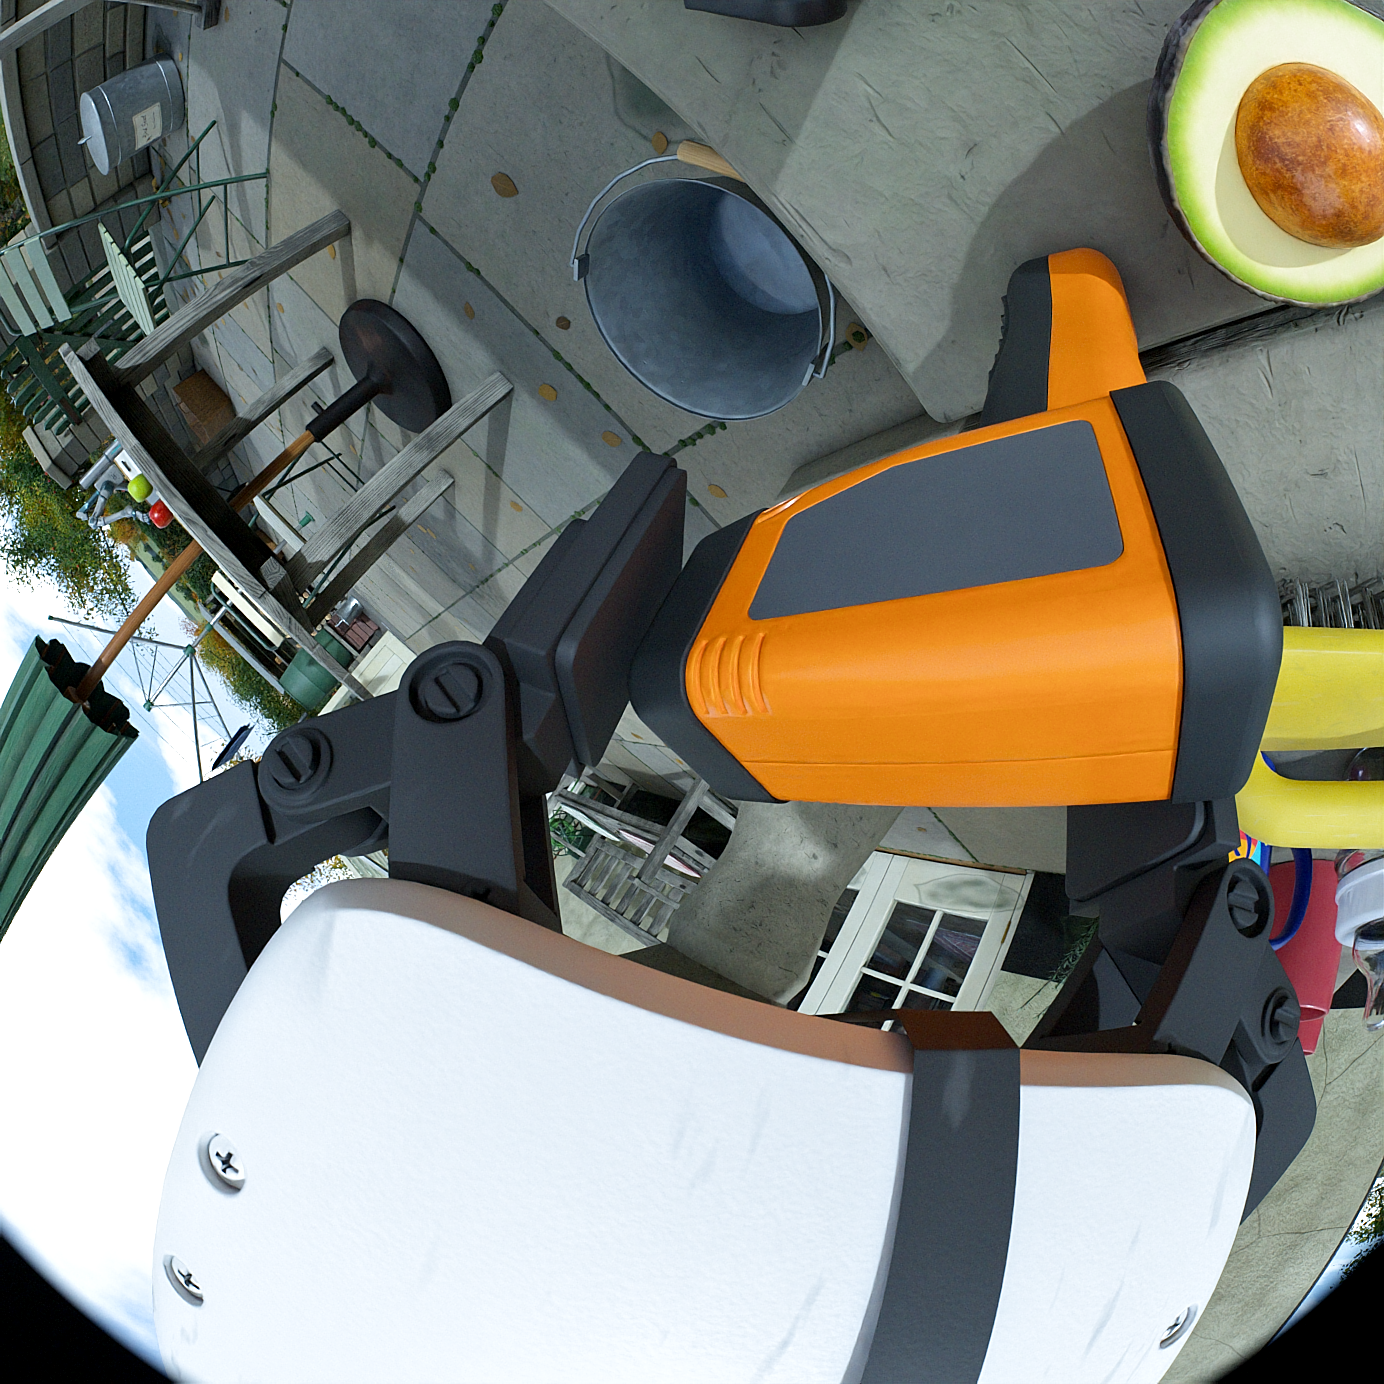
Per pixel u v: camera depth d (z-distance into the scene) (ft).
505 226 2.801
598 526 0.231
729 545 0.289
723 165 1.313
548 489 4.868
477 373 4.068
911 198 0.407
